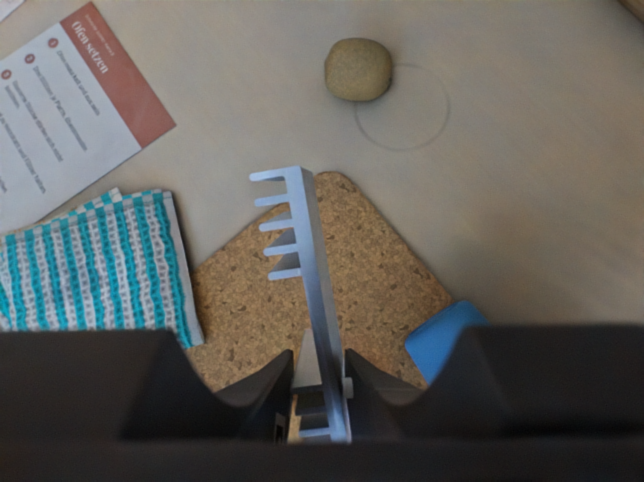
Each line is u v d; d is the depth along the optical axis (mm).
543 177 287
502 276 277
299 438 266
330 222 290
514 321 272
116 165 315
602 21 304
